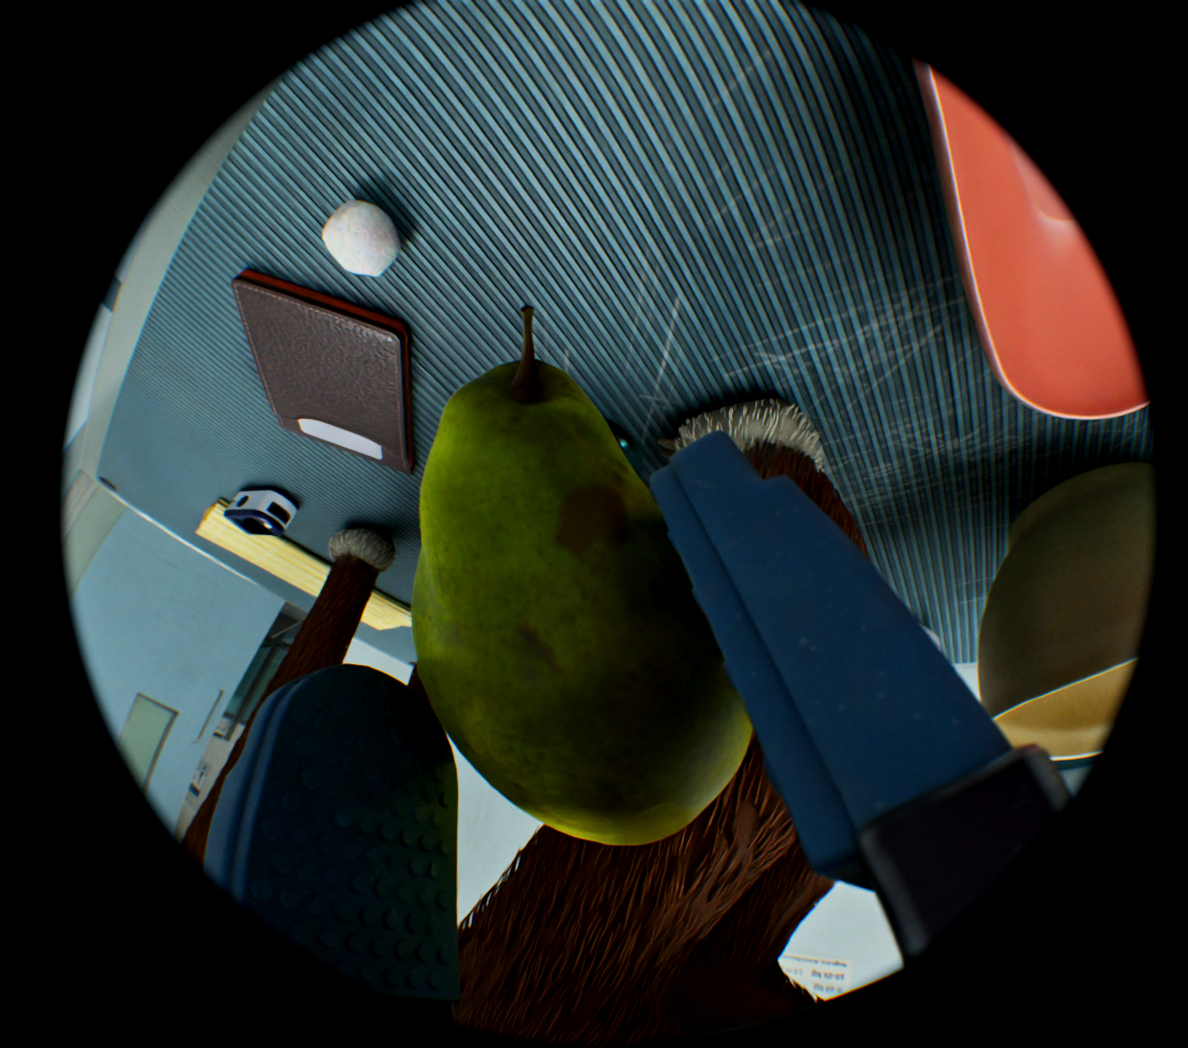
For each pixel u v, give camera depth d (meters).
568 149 0.142
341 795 0.065
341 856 0.059
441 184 0.158
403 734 0.081
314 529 0.421
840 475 0.233
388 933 0.058
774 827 0.113
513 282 0.186
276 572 0.524
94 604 1.904
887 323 0.166
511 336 0.207
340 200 0.168
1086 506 0.176
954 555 0.263
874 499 0.241
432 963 0.060
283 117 0.142
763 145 0.130
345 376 0.233
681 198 0.148
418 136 0.146
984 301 0.113
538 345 0.208
